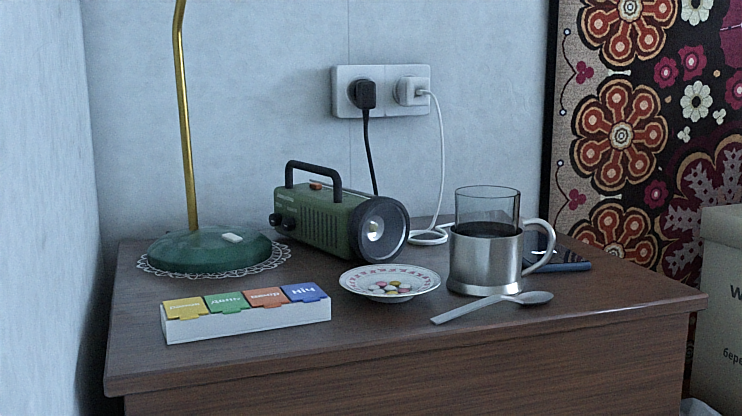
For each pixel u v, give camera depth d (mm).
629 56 1154
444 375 640
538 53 1111
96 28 902
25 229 386
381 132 1054
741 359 1091
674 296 701
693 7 1176
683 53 1187
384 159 1064
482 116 1102
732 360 1108
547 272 783
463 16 1058
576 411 698
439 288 732
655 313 689
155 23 923
